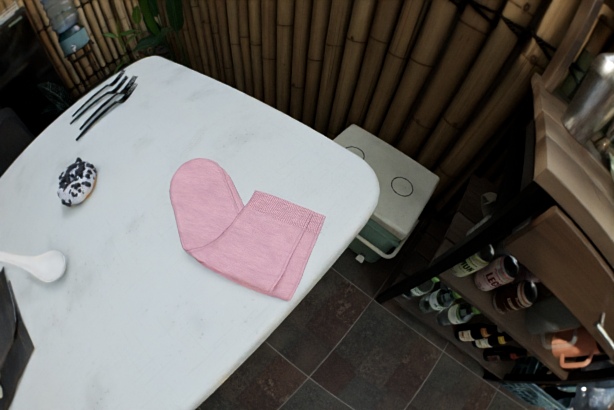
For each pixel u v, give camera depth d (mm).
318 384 778
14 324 165
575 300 226
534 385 504
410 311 785
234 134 339
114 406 160
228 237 254
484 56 466
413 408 716
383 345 850
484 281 473
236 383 767
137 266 240
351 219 277
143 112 374
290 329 880
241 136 337
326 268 261
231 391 750
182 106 377
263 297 233
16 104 893
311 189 295
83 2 1096
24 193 286
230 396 740
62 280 221
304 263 249
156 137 339
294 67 979
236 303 229
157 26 975
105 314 209
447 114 690
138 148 328
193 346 205
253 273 233
